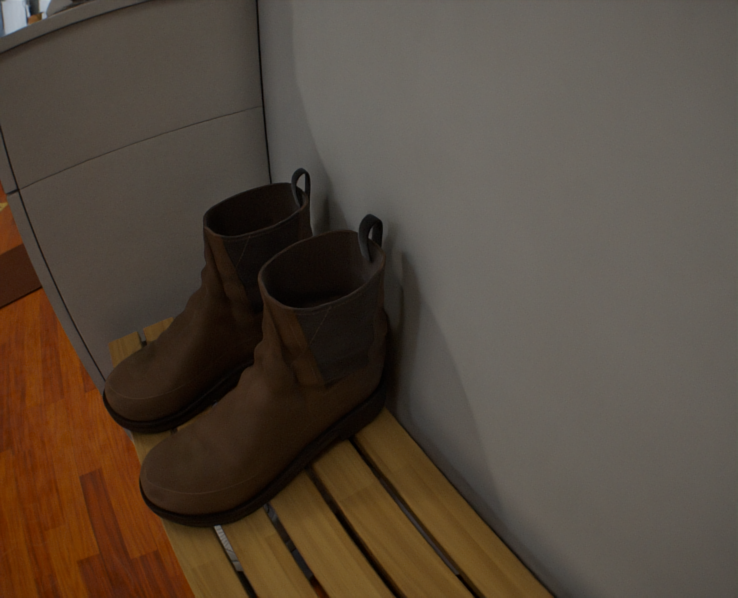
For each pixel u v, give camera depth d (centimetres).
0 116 33.7
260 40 47.5
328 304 32.4
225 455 36.1
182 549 34.4
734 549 16.8
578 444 27.2
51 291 48.8
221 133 52.0
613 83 17.0
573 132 20.1
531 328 27.9
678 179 16.1
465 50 23.7
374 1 28.4
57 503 75.8
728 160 13.7
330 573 34.1
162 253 56.3
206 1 41.0
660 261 18.4
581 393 25.7
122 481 83.2
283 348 35.1
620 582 26.4
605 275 21.6
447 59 25.2
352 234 38.3
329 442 42.4
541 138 21.9
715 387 17.2
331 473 41.8
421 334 40.2
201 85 47.0
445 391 40.1
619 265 20.6
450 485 40.9
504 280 28.6
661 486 21.5
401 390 48.1
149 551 72.1
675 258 17.6
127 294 56.2
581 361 24.9
